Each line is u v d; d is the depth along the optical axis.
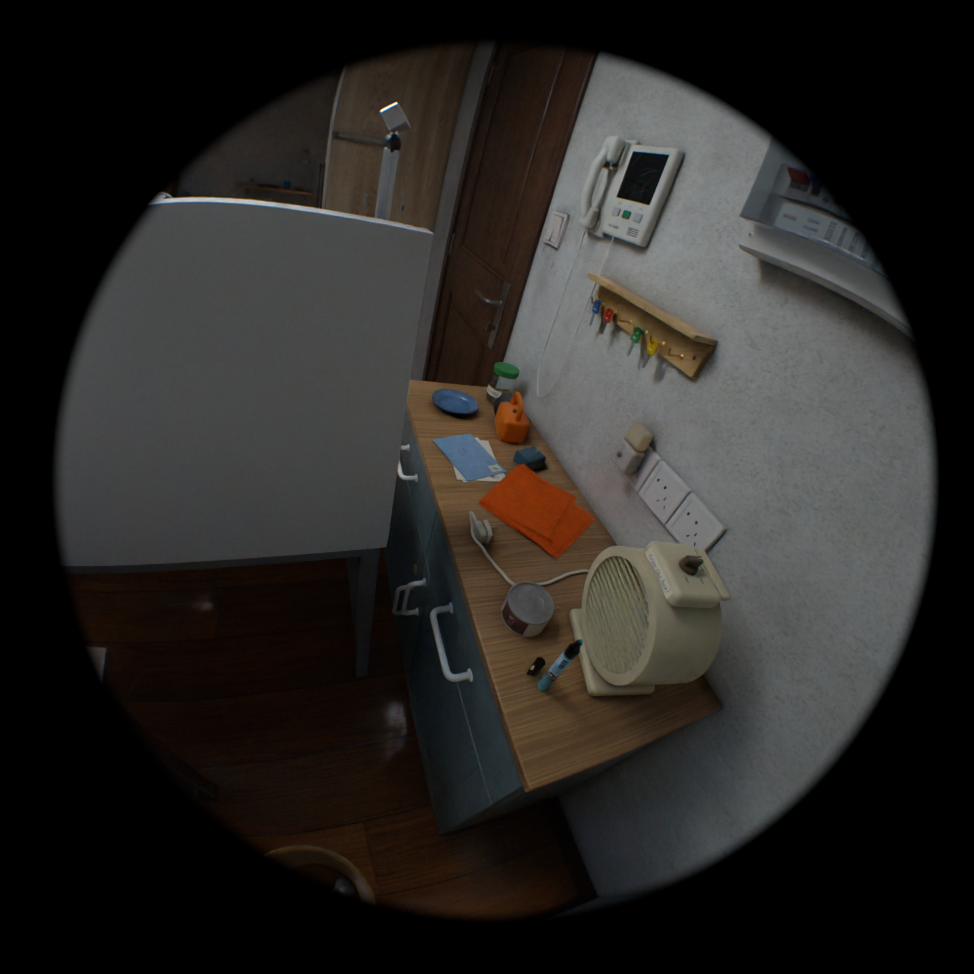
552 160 0.963
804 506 0.467
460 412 1.019
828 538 0.438
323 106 3.021
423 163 1.869
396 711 1.149
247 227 0.364
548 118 0.994
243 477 0.563
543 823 1.000
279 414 0.519
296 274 0.414
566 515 0.827
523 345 1.169
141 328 0.383
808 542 0.462
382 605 1.418
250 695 1.056
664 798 0.660
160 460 0.495
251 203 0.353
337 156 1.722
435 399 1.036
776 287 0.486
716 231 0.564
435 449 0.892
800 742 0.445
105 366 0.389
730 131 0.505
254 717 1.014
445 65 1.561
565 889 0.863
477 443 0.950
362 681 1.190
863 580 0.397
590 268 0.865
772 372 0.502
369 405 0.559
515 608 0.571
